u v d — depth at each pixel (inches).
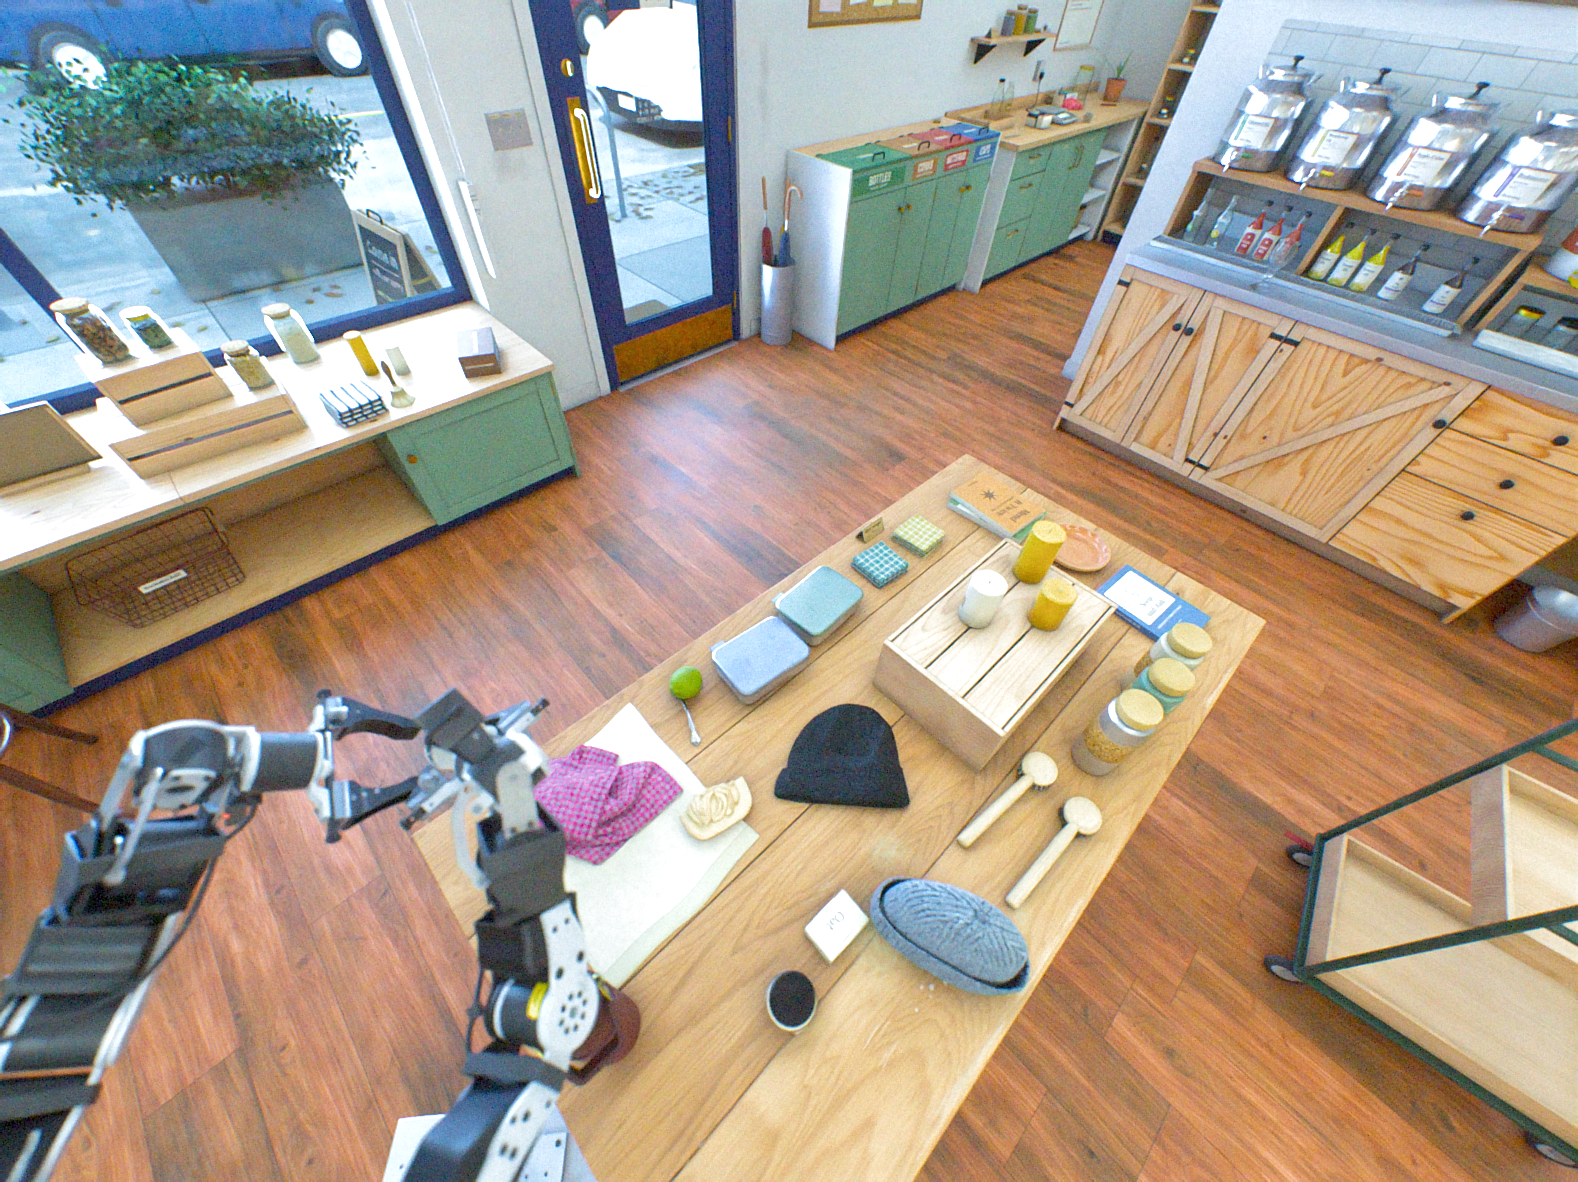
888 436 122.18
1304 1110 54.67
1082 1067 56.08
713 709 45.14
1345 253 96.31
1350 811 73.57
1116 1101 54.56
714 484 109.95
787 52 113.20
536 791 38.50
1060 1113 53.86
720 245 127.35
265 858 65.19
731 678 44.36
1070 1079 55.47
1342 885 62.28
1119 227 198.10
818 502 107.78
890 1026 32.74
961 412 129.16
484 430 91.65
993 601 41.31
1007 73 159.21
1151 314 101.42
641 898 36.41
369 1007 56.94
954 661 41.84
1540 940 41.36
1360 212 93.27
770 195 128.94
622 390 129.55
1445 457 84.09
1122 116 168.63
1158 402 107.73
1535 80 76.46
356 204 199.43
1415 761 78.42
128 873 18.91
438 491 92.10
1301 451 95.94
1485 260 86.77
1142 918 64.71
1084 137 162.43
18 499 68.07
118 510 67.54
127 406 68.00
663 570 95.40
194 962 58.73
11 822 66.59
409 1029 55.96
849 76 125.71
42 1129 17.70
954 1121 53.22
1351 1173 52.00
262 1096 52.49
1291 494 100.00
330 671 80.86
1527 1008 55.70
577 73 91.67
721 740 43.50
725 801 38.77
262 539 91.16
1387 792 75.41
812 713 45.25
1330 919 58.24
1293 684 85.71
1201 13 163.04
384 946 60.24
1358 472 92.02
